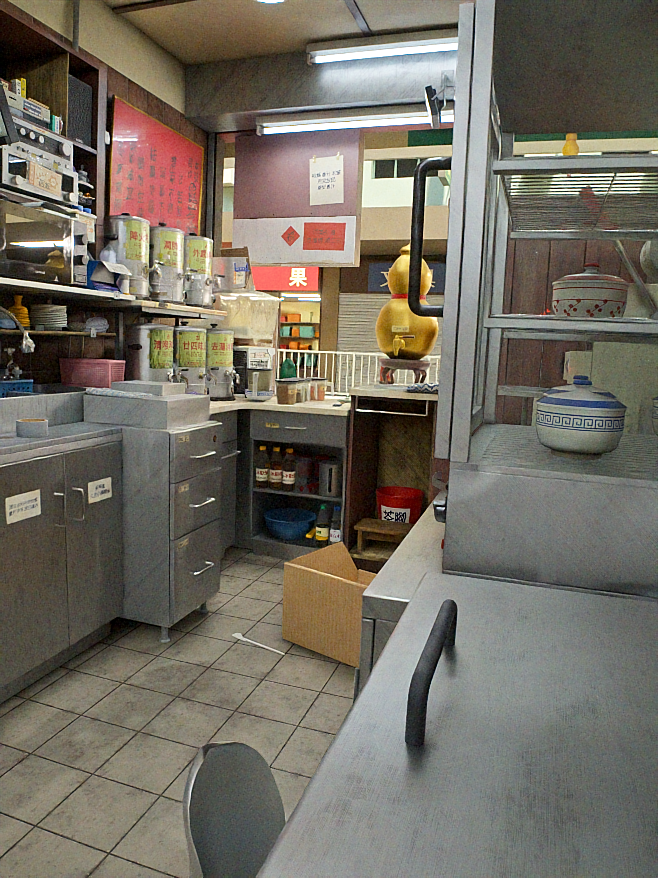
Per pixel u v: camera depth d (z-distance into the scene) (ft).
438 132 11.766
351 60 10.167
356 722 1.290
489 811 1.040
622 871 0.911
